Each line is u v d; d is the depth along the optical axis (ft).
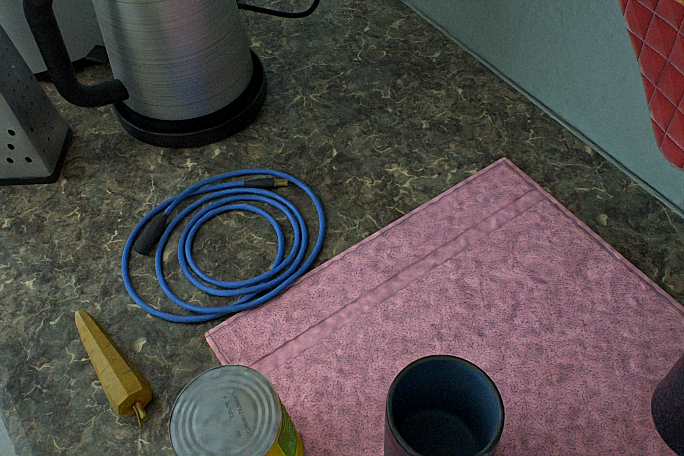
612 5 2.009
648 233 2.114
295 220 2.176
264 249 2.130
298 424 1.757
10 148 2.456
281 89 2.605
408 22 2.842
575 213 2.174
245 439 1.405
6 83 2.075
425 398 1.685
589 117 2.316
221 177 2.304
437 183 2.276
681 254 2.060
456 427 1.711
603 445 1.695
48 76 2.655
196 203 2.236
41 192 2.316
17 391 1.858
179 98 2.287
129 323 1.980
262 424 1.421
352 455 1.702
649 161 2.178
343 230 2.165
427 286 2.007
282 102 2.558
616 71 2.116
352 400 1.793
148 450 1.742
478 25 2.594
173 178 2.334
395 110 2.507
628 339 1.875
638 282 1.989
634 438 1.703
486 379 1.478
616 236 2.111
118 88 2.310
